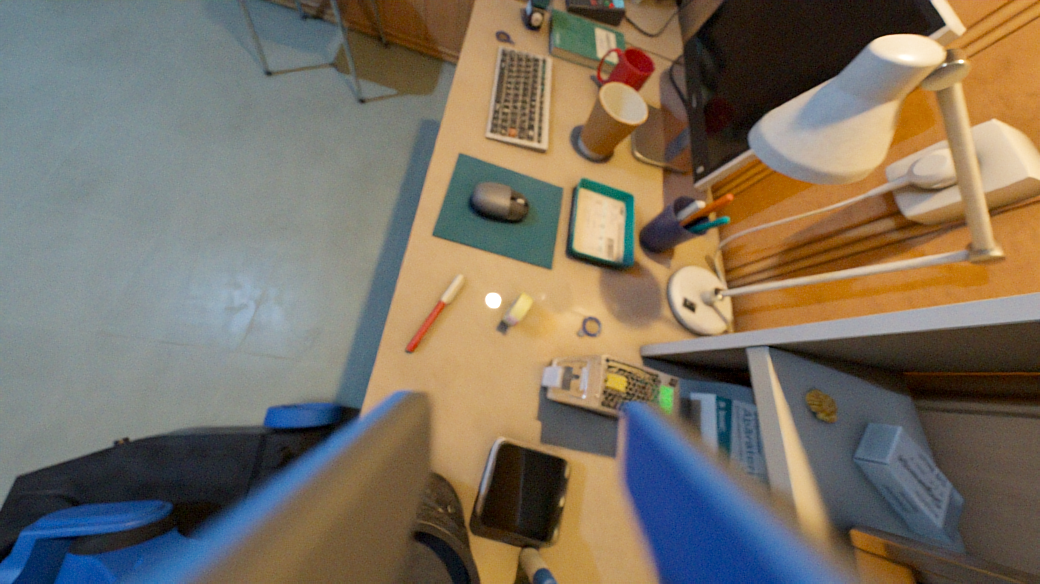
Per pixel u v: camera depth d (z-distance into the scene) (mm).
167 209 1062
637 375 340
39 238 944
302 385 990
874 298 396
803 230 494
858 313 408
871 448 290
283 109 1305
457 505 320
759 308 537
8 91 1060
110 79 1162
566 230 545
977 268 323
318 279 1111
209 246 1057
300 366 1006
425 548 259
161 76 1217
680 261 589
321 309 1080
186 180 1110
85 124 1087
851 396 319
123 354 903
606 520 401
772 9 484
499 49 655
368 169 1312
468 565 234
